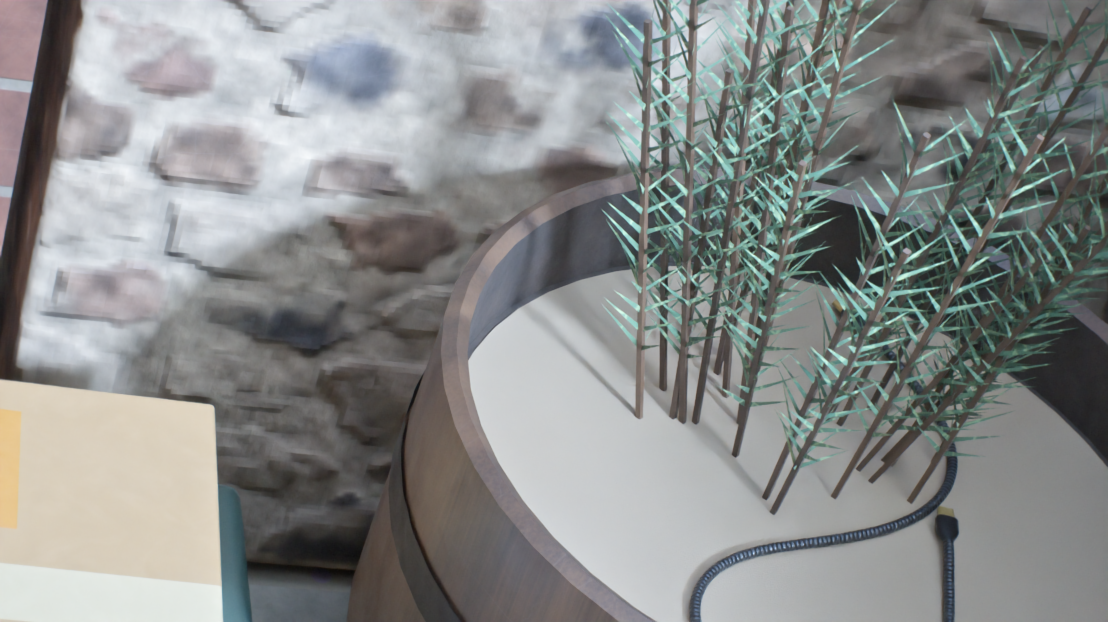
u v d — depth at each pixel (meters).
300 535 1.845
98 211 1.649
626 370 1.565
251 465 1.799
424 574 1.428
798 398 1.585
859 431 1.576
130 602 1.458
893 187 1.350
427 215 1.687
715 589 1.444
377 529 1.521
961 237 1.394
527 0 1.596
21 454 1.522
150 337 1.717
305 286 1.709
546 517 1.453
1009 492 1.569
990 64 1.674
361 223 1.684
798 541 1.481
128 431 1.558
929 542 1.517
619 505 1.475
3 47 1.548
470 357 1.538
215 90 1.605
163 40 1.578
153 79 1.594
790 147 1.369
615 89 1.646
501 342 1.555
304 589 1.857
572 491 1.474
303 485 1.817
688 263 1.467
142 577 1.474
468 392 1.417
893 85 1.674
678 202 1.623
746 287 1.565
